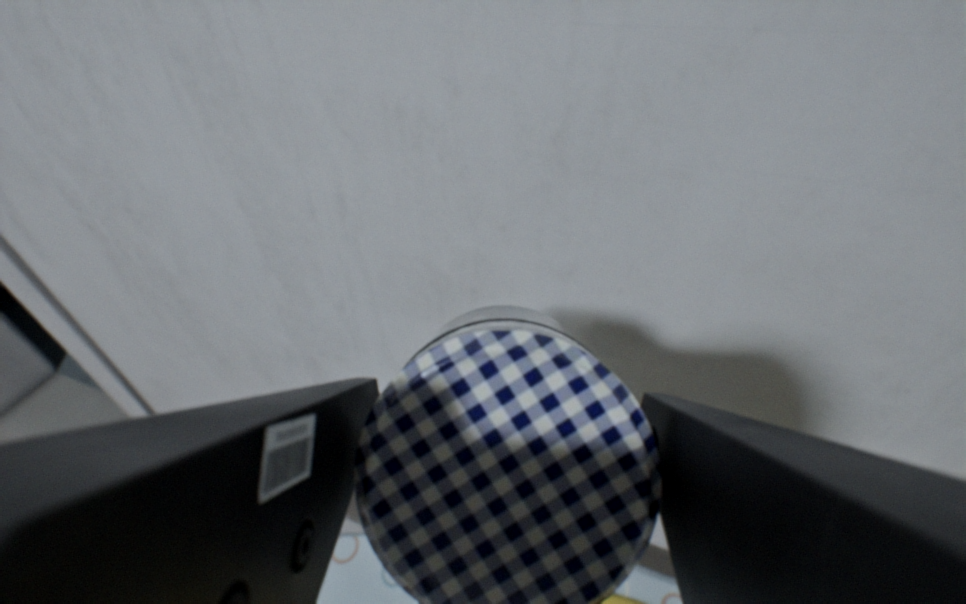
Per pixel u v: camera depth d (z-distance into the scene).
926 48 0.153
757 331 0.248
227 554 0.058
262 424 0.065
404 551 0.101
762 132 0.186
